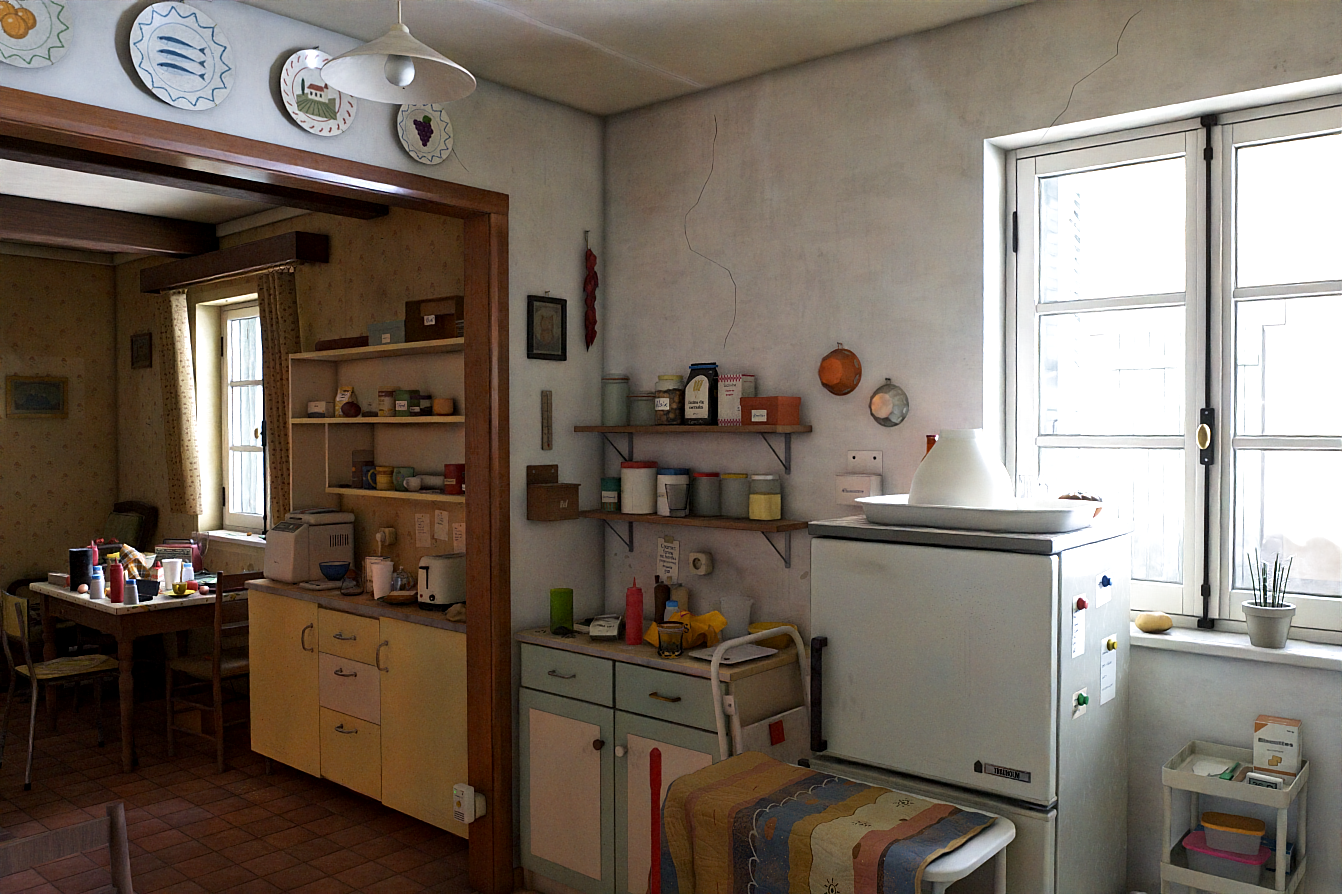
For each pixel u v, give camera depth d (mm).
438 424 4303
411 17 2759
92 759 4710
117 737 5053
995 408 2831
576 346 3586
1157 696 2497
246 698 5060
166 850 3693
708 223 3372
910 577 2273
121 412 6441
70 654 5541
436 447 4315
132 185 4634
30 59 2262
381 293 4575
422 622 3647
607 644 3166
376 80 2134
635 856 3037
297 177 2781
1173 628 2574
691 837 2205
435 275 4318
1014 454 2864
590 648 3137
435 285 4319
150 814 4046
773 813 2096
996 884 2092
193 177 3865
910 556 2272
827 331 3087
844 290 3046
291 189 4171
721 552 3363
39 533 6155
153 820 3977
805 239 3131
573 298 3572
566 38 2918
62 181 4542
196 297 5744
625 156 3606
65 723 5288
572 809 3207
